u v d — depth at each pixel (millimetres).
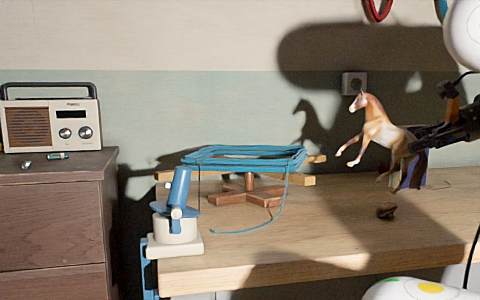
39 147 1208
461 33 540
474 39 533
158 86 1360
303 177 966
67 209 947
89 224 963
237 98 1422
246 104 1433
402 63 1534
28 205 927
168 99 1374
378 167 1586
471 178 1438
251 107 1438
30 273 954
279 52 1427
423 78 1562
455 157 1652
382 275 840
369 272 788
